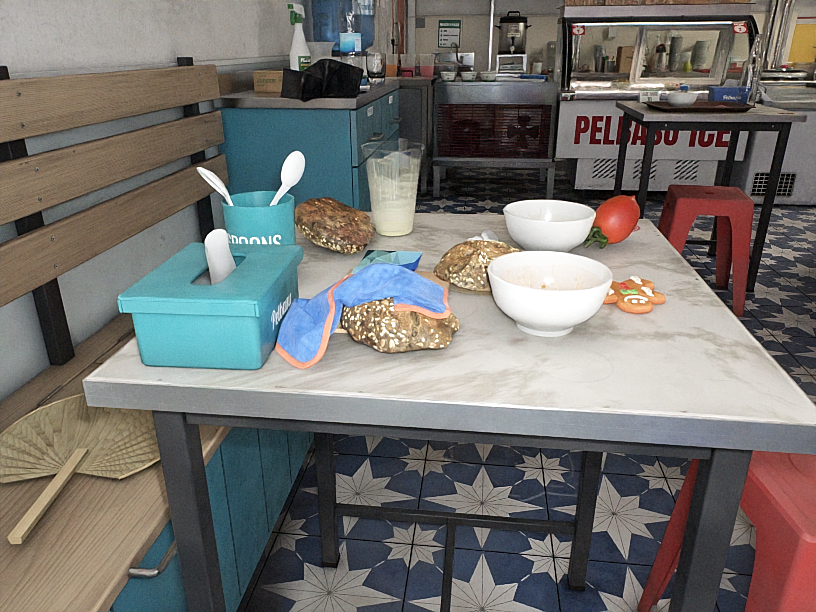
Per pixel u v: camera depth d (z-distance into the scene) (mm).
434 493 1518
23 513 807
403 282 578
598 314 662
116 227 1290
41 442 940
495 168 5424
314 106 1791
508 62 5748
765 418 479
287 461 1403
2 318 1067
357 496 1509
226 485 1057
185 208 1699
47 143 1157
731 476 536
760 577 848
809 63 5419
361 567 1306
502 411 499
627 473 1588
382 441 1716
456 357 573
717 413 486
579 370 550
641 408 493
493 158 4255
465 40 5974
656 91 2915
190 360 549
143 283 551
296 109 1810
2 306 1065
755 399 505
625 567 1305
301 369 553
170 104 1488
